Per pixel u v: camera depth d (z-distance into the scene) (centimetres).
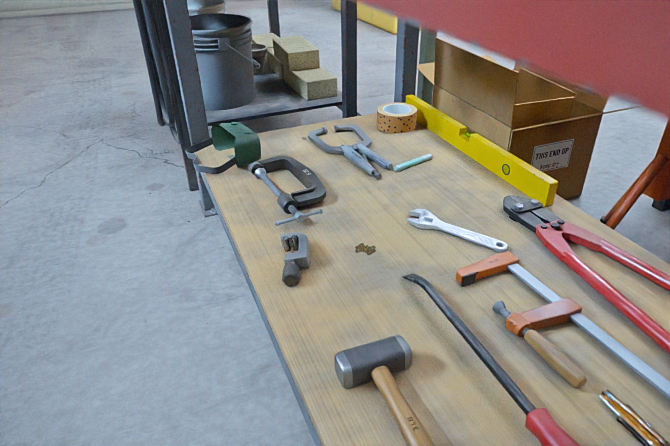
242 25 160.0
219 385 100.1
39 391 100.1
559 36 16.2
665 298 85.8
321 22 371.7
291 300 87.0
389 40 324.1
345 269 93.8
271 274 93.0
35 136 205.2
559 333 79.5
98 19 391.4
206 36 156.1
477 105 146.3
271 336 85.9
